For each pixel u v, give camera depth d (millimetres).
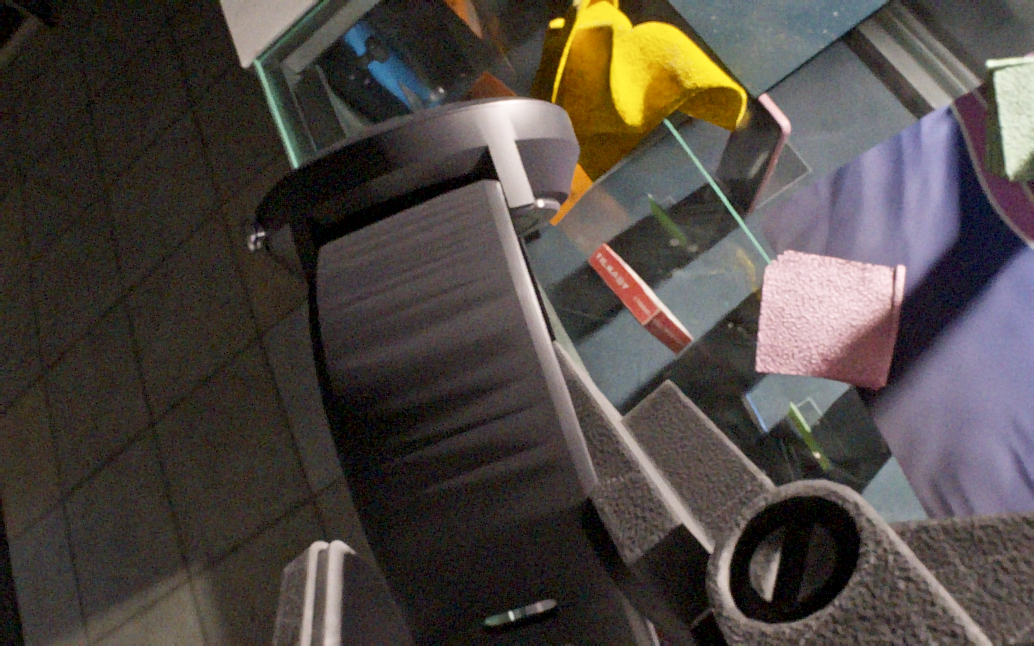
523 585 60
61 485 2085
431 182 73
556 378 59
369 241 69
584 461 59
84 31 2701
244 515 1724
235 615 1666
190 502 1817
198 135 2167
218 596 1703
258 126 2043
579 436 59
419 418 59
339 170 73
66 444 2118
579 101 413
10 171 2706
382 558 60
